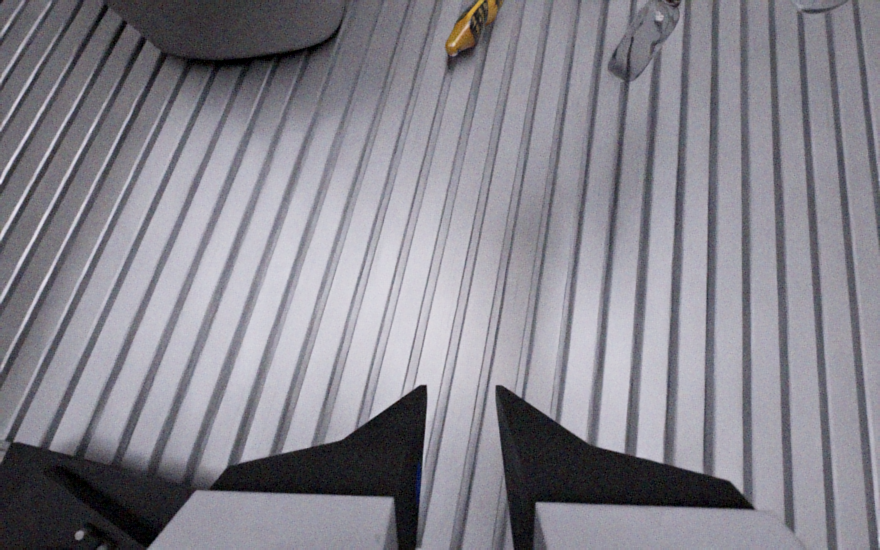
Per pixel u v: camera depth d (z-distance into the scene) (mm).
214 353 326
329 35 403
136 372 322
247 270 346
